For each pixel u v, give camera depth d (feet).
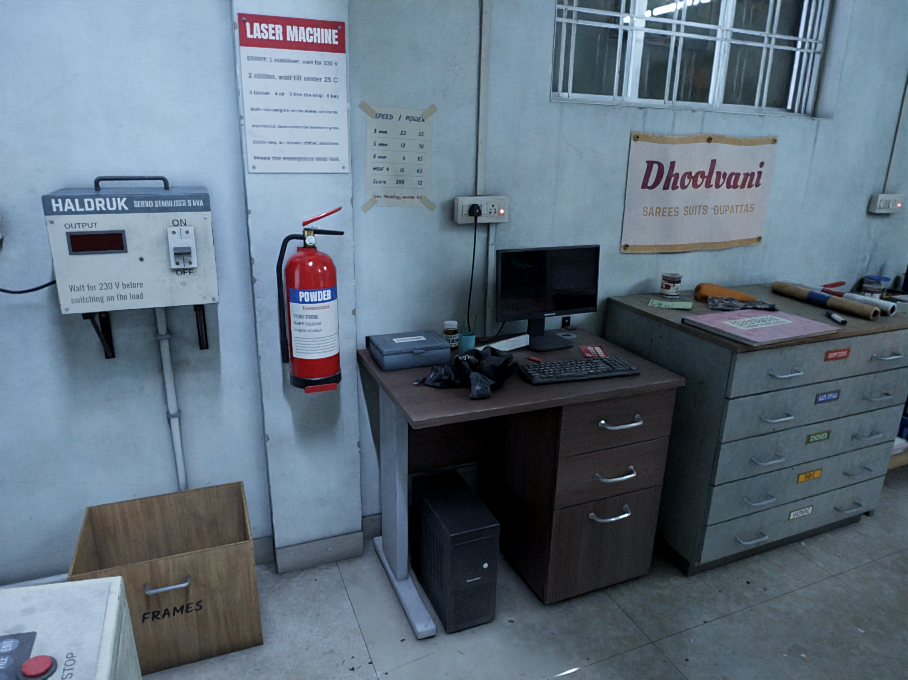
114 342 5.691
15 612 1.913
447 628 5.920
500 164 6.660
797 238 8.761
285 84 5.359
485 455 7.027
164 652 5.417
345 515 6.903
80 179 5.206
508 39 6.285
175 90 5.285
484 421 6.882
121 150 5.261
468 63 6.201
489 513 5.931
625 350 6.773
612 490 6.132
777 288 8.011
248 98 5.279
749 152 7.884
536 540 6.293
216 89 5.404
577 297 6.879
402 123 6.122
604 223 7.404
